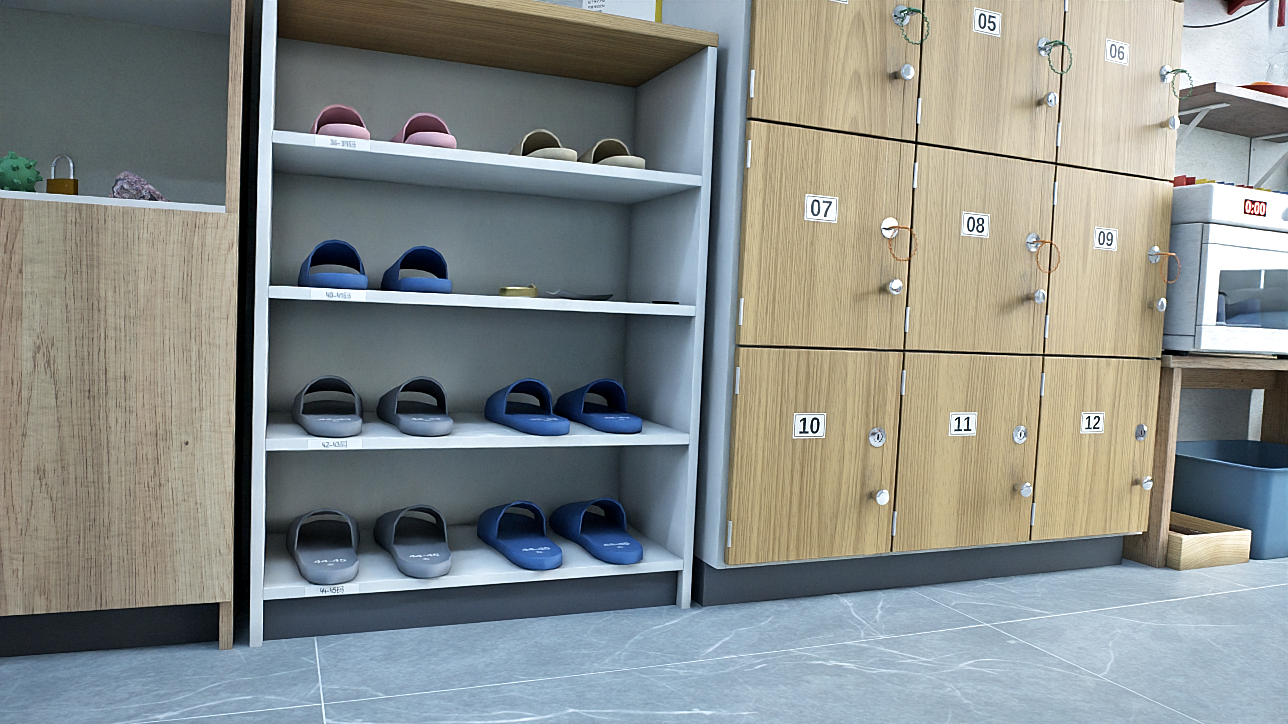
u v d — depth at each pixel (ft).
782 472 4.490
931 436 4.833
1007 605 4.806
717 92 4.547
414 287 3.993
